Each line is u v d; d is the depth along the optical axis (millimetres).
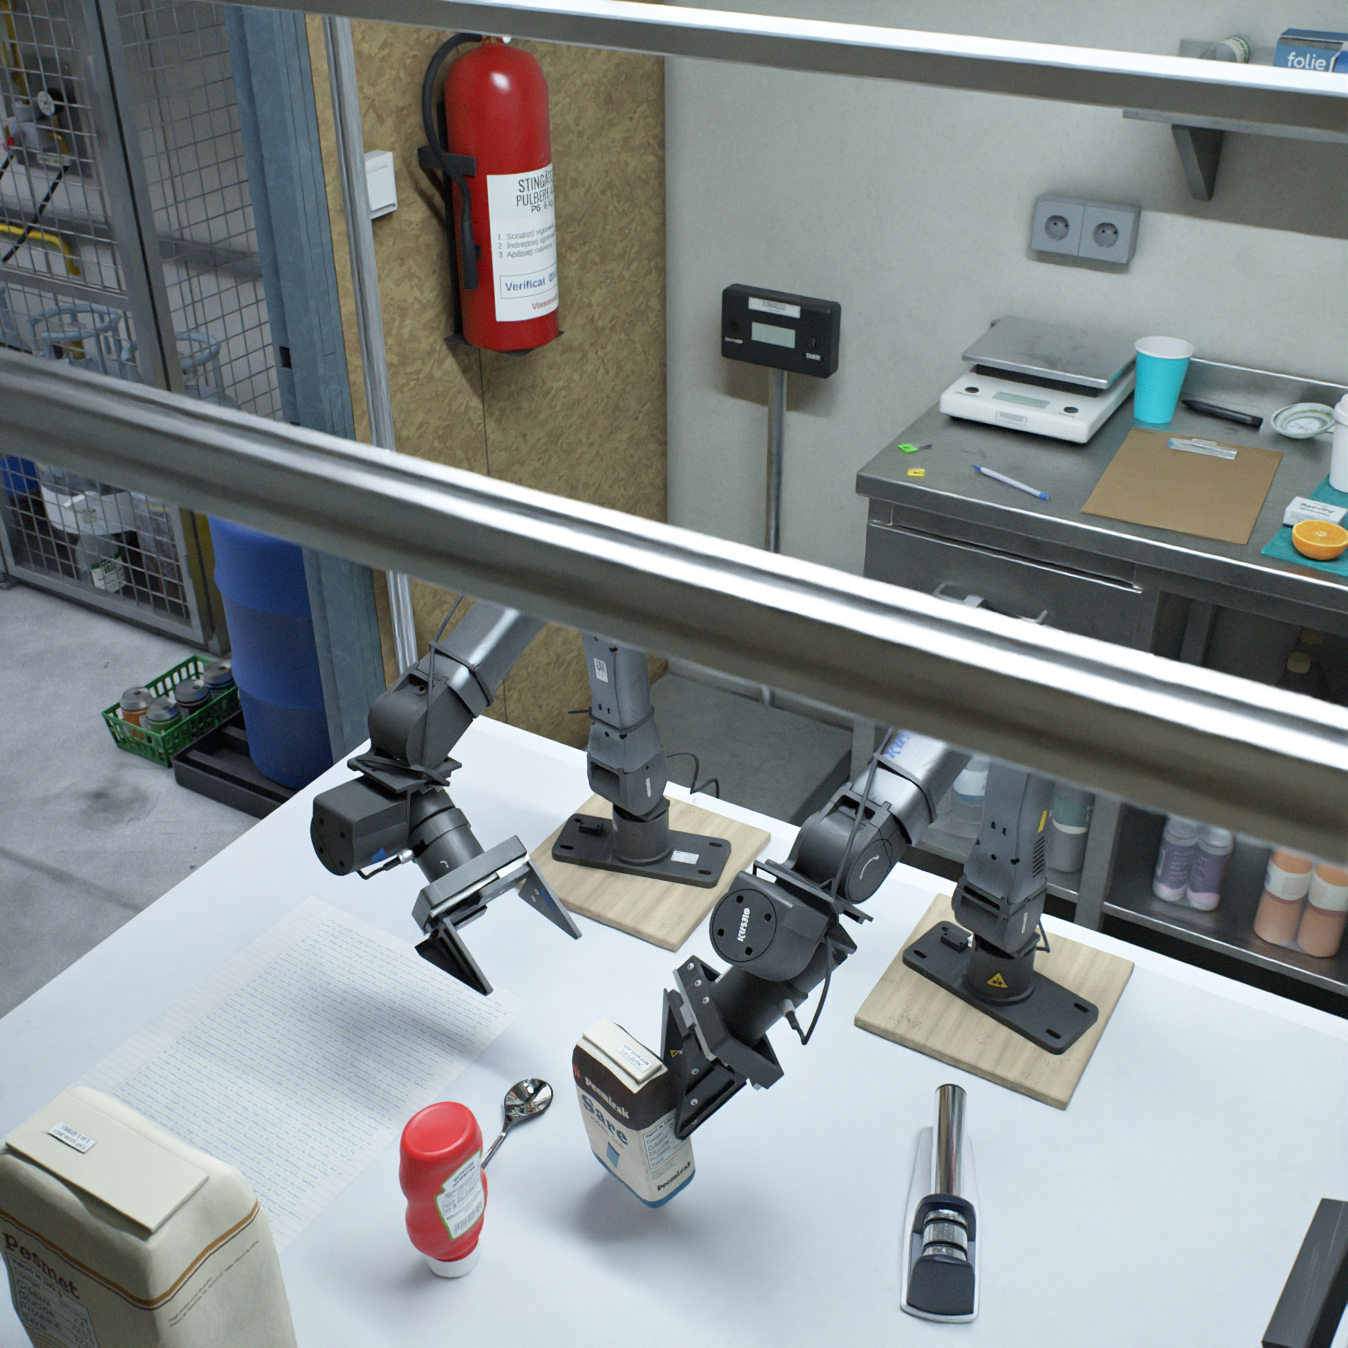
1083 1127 1406
